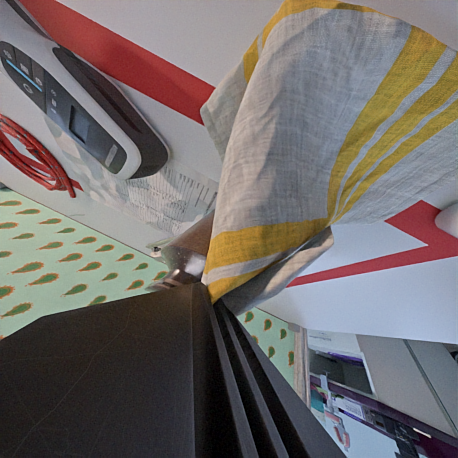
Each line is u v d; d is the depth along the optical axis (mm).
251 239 56
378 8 65
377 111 79
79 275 363
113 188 250
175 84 112
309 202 81
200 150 145
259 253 56
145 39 99
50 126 192
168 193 210
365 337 902
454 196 104
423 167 97
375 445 834
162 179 193
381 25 60
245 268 53
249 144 64
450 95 70
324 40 60
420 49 62
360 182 112
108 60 115
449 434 680
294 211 69
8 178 393
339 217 131
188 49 96
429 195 109
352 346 857
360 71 68
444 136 82
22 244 364
